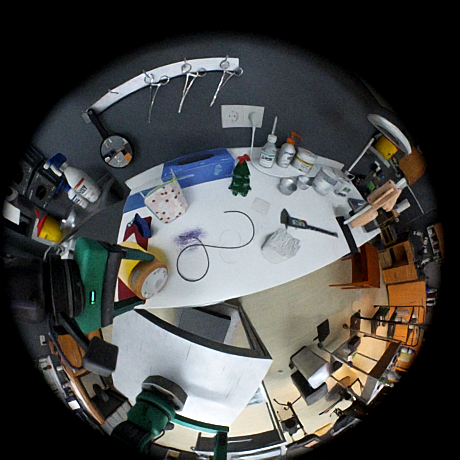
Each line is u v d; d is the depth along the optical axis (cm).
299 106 13.7
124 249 10.7
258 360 20.5
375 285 40.0
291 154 27.9
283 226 26.2
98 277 6.8
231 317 83.7
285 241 17.8
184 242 26.2
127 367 18.1
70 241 39.4
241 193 29.1
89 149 12.1
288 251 16.9
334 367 39.2
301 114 16.5
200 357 21.7
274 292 101.4
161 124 18.5
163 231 27.6
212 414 11.6
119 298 21.8
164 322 28.9
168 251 25.7
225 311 85.7
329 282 97.4
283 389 55.7
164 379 17.5
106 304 7.8
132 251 12.4
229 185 31.7
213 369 20.2
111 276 8.5
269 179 32.3
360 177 33.7
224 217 27.8
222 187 31.5
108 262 8.0
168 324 28.7
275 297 99.7
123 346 21.5
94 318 5.9
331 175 22.4
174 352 22.2
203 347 22.9
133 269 15.5
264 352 24.3
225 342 76.1
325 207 28.0
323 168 23.6
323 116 13.8
